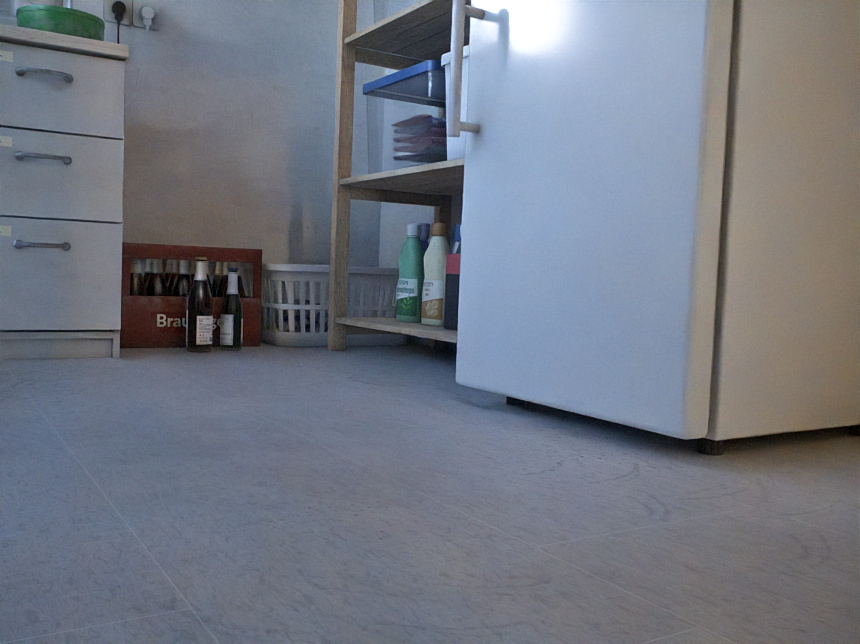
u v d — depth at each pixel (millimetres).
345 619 567
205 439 1130
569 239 1261
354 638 539
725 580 670
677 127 1082
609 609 602
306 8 2819
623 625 575
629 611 600
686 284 1069
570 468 1043
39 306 1905
